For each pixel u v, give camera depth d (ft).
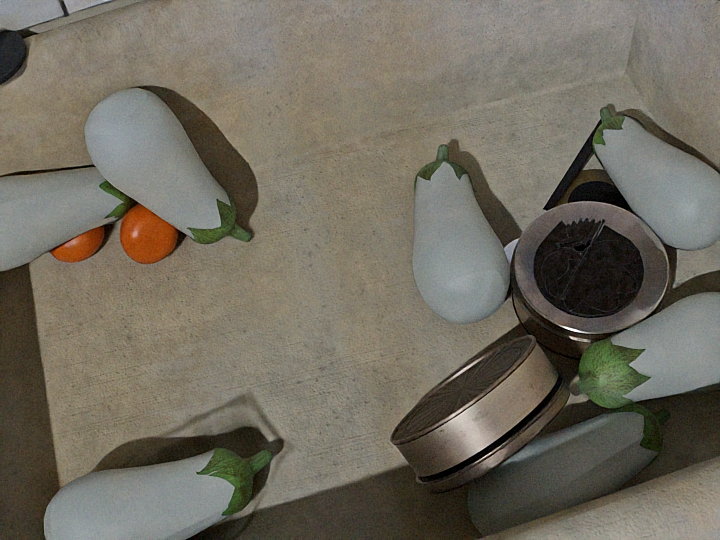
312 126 2.875
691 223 2.607
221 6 2.414
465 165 2.949
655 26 2.827
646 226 2.687
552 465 2.287
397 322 2.711
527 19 2.801
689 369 2.424
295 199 2.883
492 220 2.864
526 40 2.874
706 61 2.597
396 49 2.730
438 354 2.672
